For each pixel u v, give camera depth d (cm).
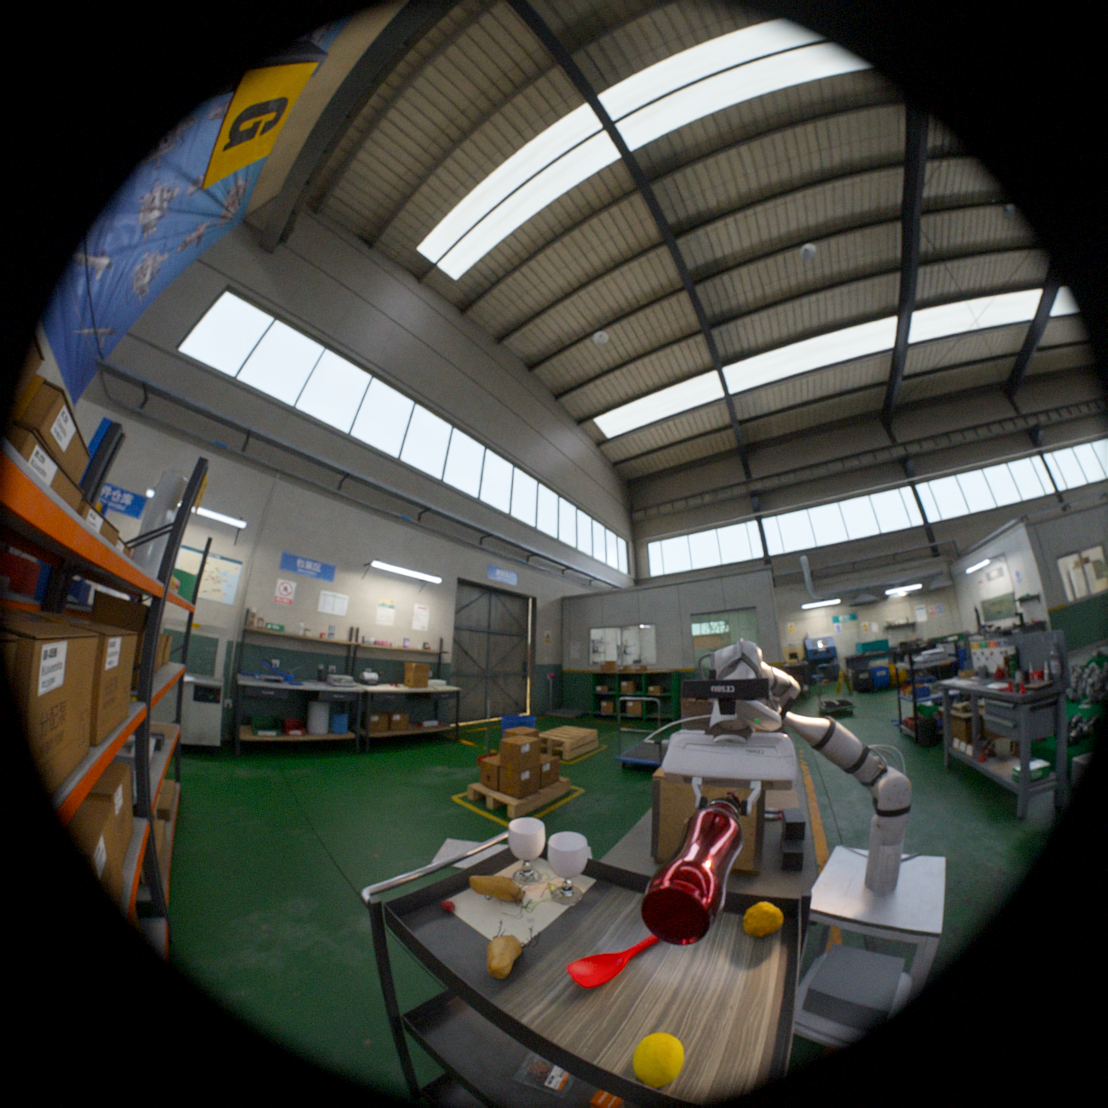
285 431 363.0
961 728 155.7
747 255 554.3
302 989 38.2
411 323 580.3
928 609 668.4
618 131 300.3
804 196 382.5
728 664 53.3
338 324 438.9
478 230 519.0
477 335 761.4
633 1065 11.6
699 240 539.9
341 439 437.8
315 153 196.1
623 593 761.2
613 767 339.0
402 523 513.5
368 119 250.8
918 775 155.5
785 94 198.8
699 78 213.8
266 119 12.4
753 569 594.8
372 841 151.5
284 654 324.3
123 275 106.1
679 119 294.5
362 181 358.6
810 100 191.8
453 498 617.5
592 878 57.0
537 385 969.8
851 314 601.6
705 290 664.4
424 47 156.7
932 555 690.7
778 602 985.0
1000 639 123.2
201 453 265.0
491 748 413.1
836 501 936.3
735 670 54.7
